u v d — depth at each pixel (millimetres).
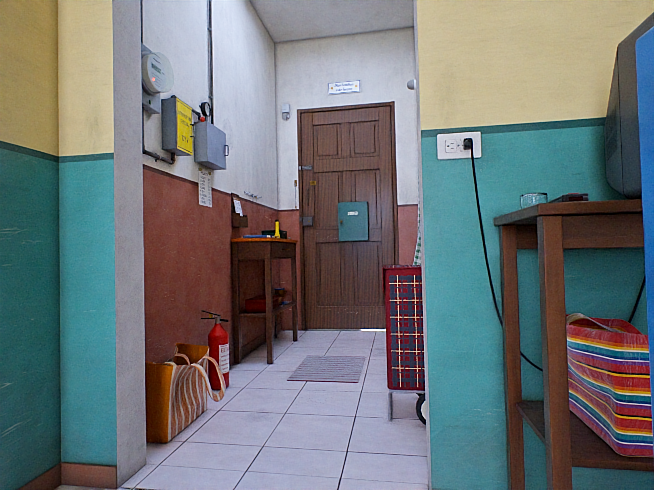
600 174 1065
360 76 3750
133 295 1387
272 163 3722
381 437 1590
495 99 1114
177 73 2108
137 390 1394
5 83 1166
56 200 1330
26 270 1215
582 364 865
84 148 1329
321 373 2424
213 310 2443
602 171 1065
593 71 1073
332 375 2380
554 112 1088
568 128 1081
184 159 2154
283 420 1772
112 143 1312
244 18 3107
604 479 1048
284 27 3633
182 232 2113
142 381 1423
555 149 1085
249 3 3229
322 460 1425
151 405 1593
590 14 1078
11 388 1158
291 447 1526
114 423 1289
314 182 3806
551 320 755
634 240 743
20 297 1193
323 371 2463
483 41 1123
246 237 2711
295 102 3851
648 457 755
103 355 1301
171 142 1937
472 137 1117
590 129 1072
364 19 3537
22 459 1185
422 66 1149
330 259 3772
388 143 3698
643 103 410
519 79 1104
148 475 1355
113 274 1301
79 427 1310
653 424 407
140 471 1382
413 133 3657
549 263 758
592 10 1077
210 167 2424
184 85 2176
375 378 2322
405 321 1709
